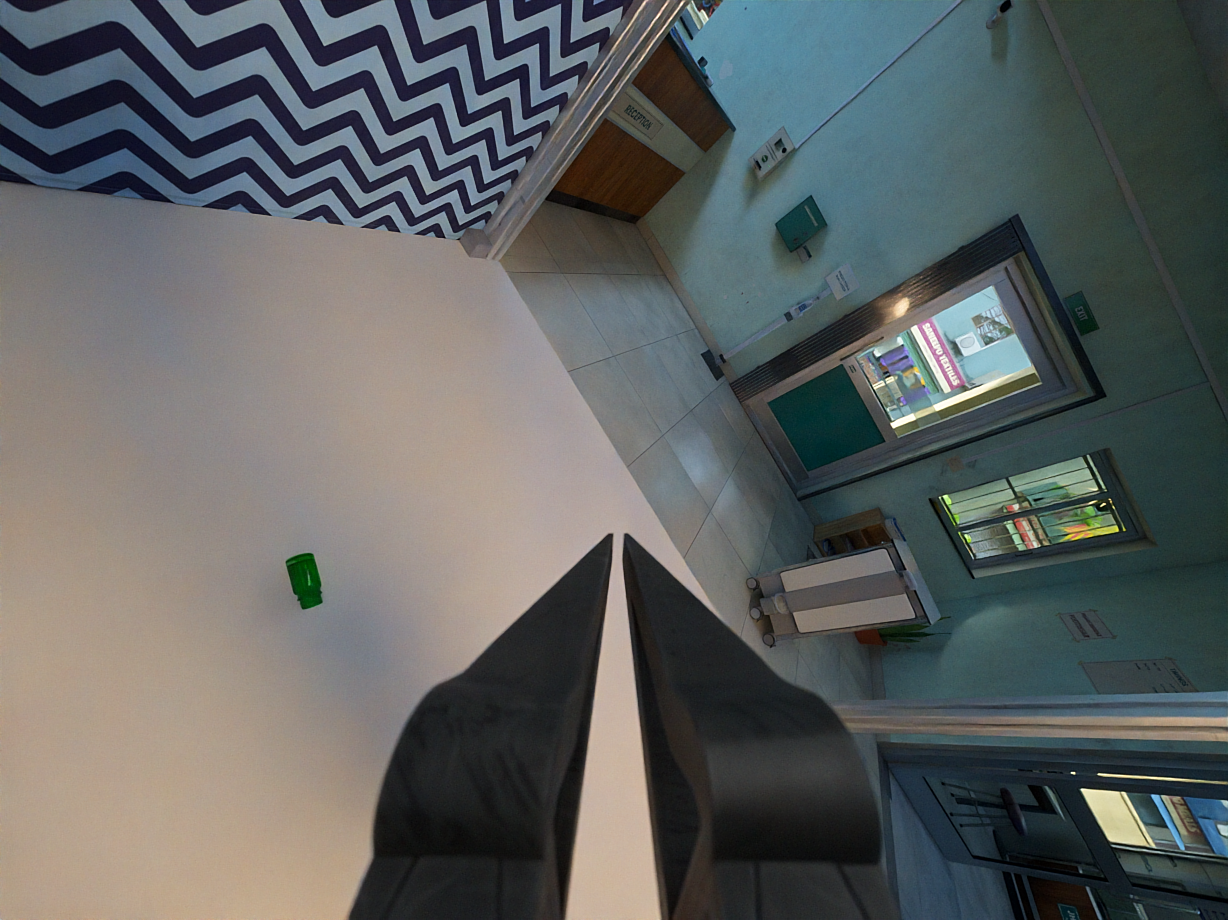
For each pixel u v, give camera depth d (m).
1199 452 2.697
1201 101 2.185
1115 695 0.571
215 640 0.324
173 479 0.343
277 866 0.302
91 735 0.267
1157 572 3.015
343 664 0.377
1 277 0.319
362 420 0.480
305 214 0.522
